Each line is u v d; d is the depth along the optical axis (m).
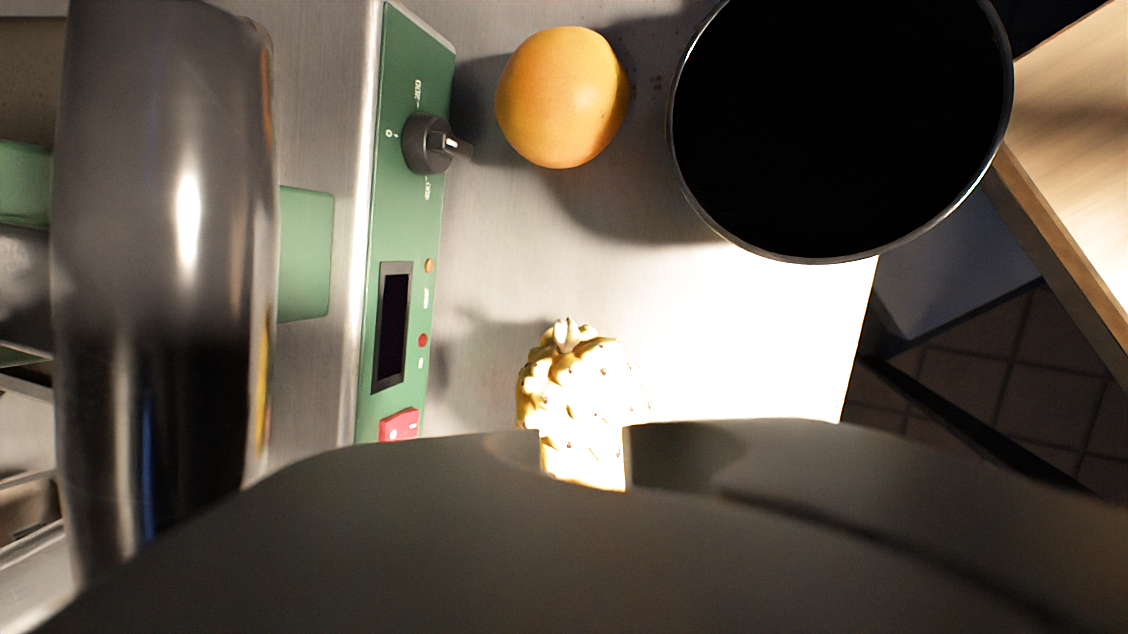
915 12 0.195
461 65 0.298
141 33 0.064
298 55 0.228
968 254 0.773
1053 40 0.193
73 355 0.068
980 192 0.761
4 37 0.283
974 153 0.182
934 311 0.794
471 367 0.317
